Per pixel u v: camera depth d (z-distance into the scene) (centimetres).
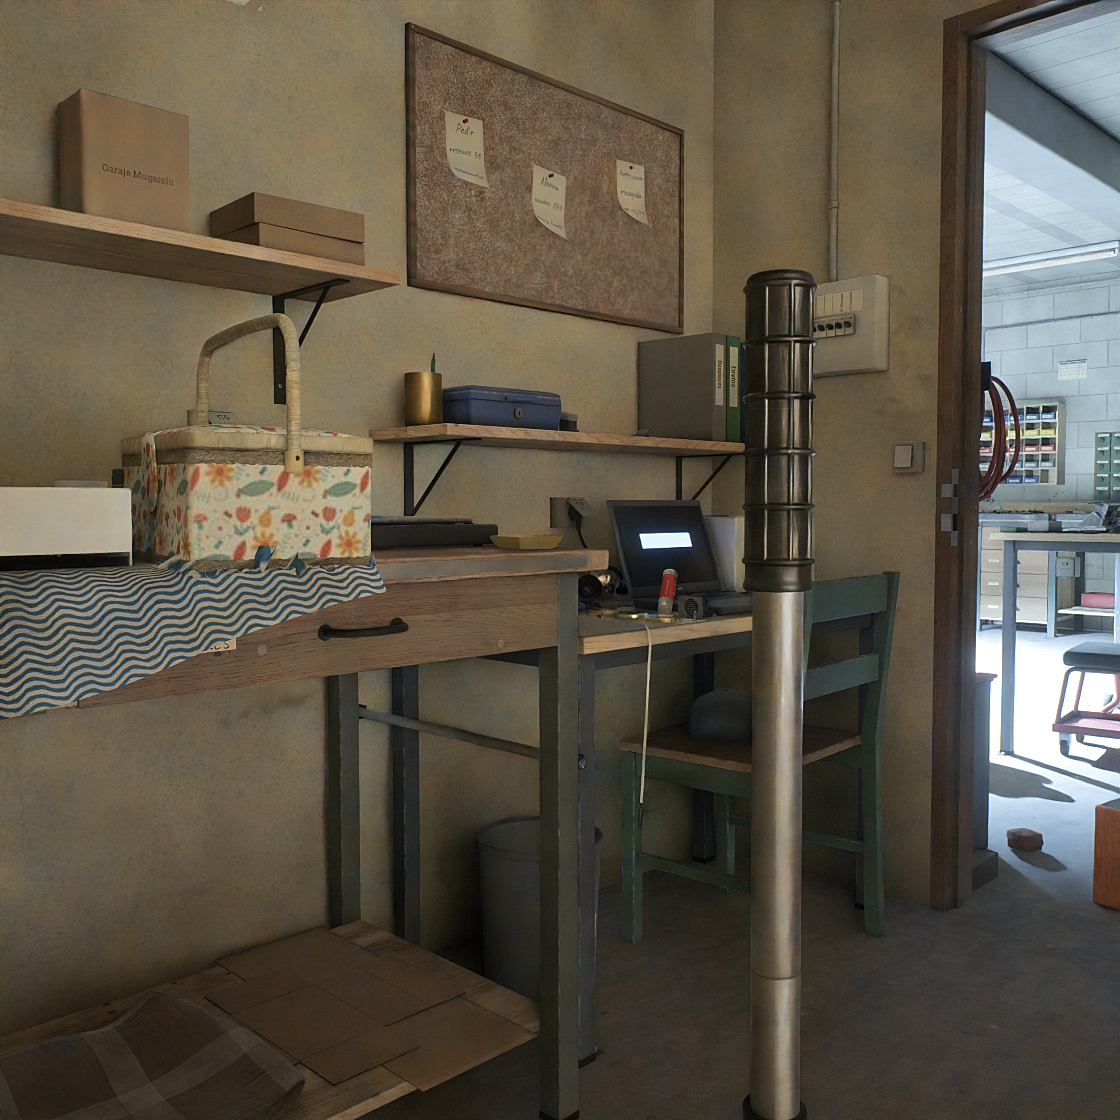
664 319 278.6
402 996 175.5
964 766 256.3
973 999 209.6
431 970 186.4
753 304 67.7
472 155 231.2
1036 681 586.8
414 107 219.4
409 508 223.6
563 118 250.2
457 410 210.8
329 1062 154.9
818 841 248.6
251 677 126.2
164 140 166.4
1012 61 419.7
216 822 195.8
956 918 250.7
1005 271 763.1
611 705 271.3
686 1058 187.5
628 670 275.5
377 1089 148.4
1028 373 845.1
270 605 112.5
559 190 249.9
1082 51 410.5
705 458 295.3
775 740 68.5
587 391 261.2
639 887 236.6
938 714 253.3
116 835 182.8
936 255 249.5
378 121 215.6
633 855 234.8
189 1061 144.1
